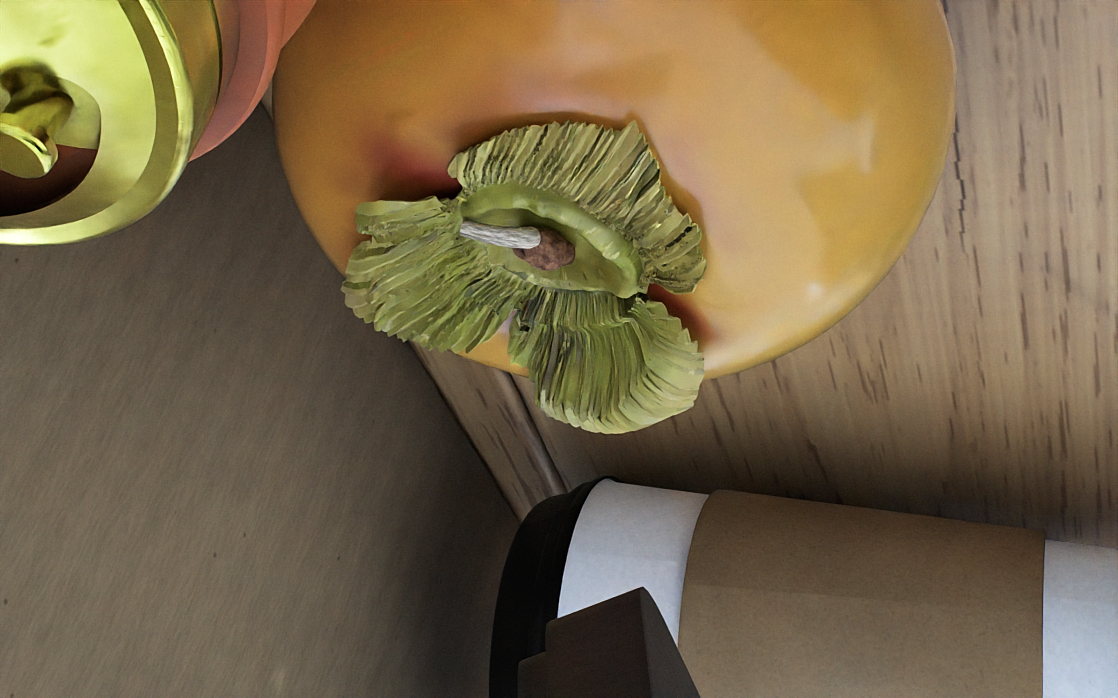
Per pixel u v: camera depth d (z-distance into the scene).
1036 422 0.281
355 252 0.190
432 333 0.201
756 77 0.168
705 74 0.167
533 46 0.167
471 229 0.184
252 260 0.263
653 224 0.174
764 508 0.296
